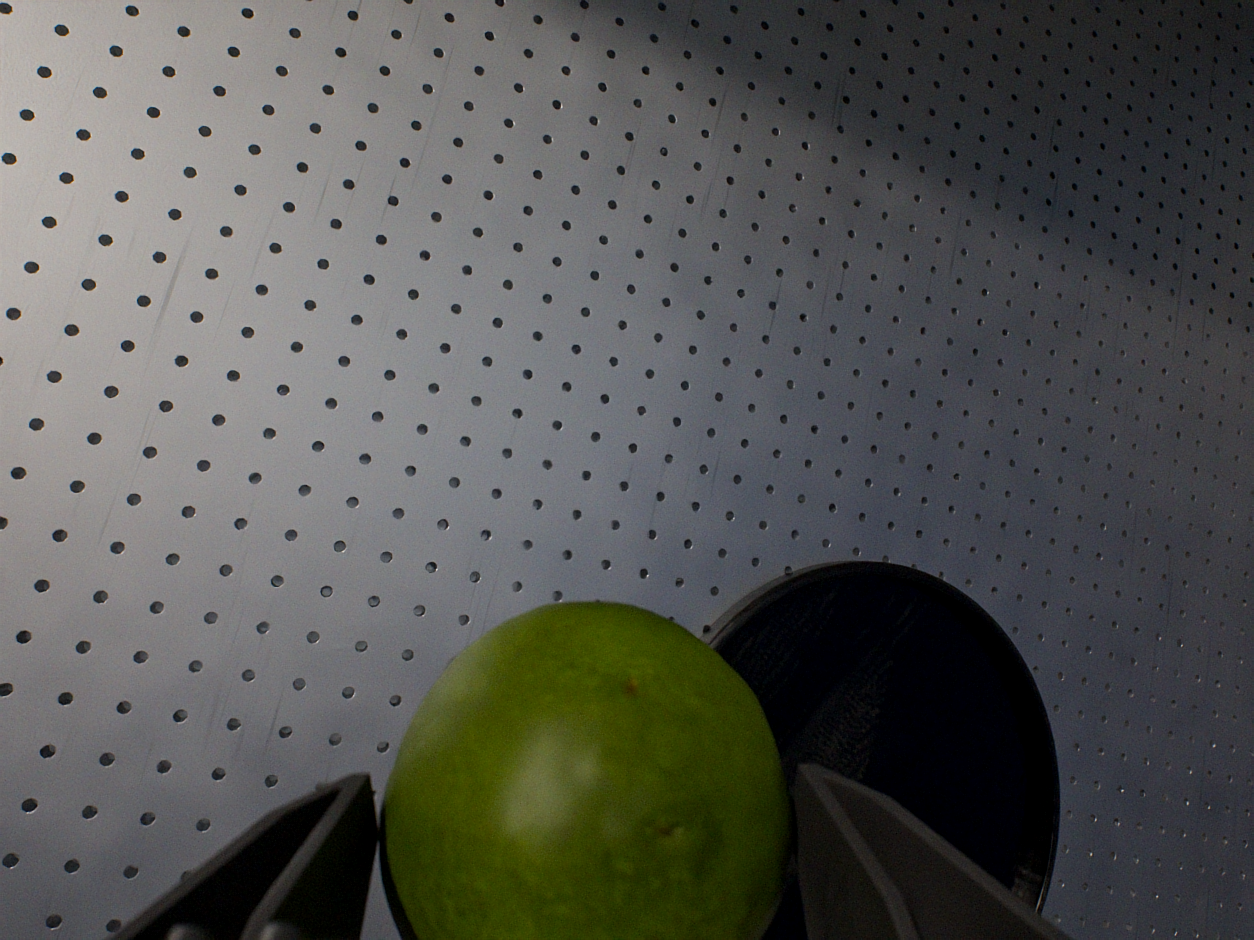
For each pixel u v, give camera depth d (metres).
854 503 0.544
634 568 0.483
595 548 0.475
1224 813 0.646
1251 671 0.673
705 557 0.500
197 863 0.387
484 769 0.109
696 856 0.107
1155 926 0.607
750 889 0.113
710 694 0.121
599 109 0.503
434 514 0.443
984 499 0.586
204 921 0.105
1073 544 0.613
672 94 0.523
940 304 0.588
